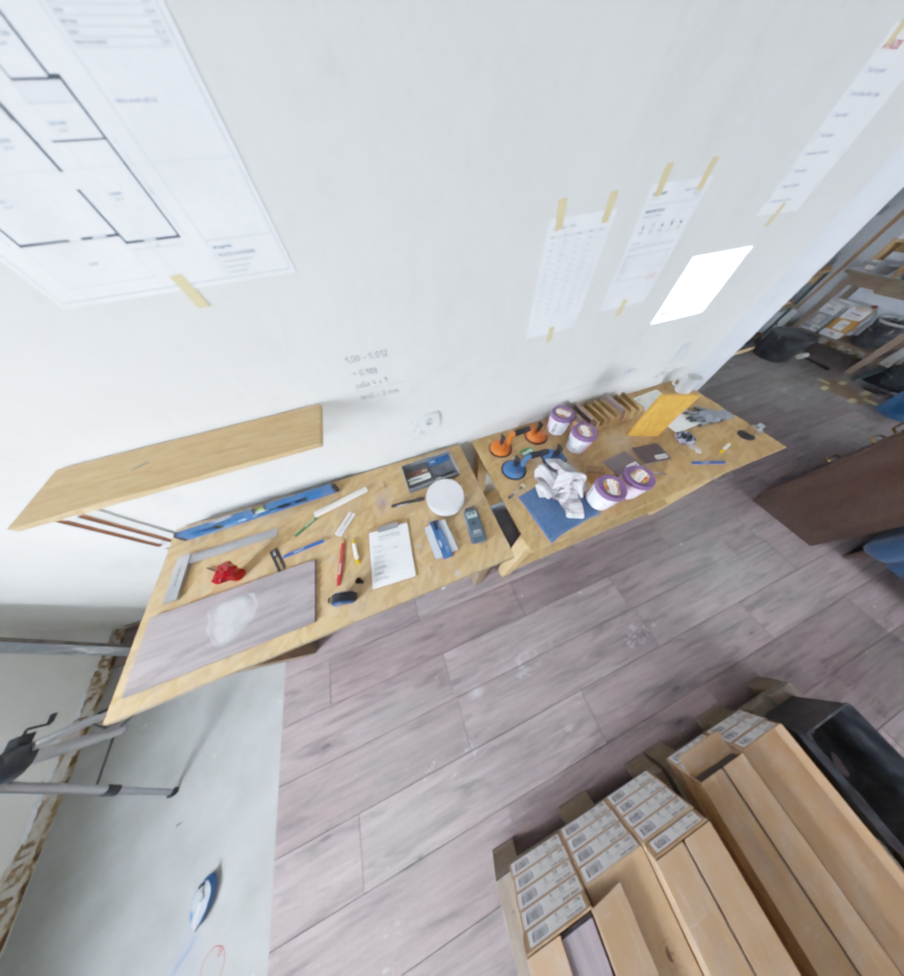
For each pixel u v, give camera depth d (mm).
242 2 288
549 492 923
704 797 843
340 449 911
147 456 622
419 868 931
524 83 405
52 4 257
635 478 876
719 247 796
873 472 1293
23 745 757
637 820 806
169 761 1129
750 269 924
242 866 956
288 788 1061
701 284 896
